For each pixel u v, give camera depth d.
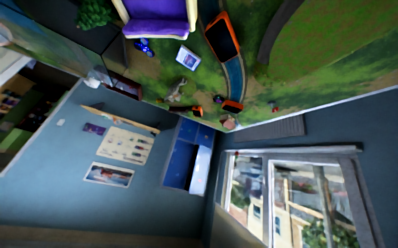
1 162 3.036
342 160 0.829
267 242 1.083
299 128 1.096
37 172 1.516
